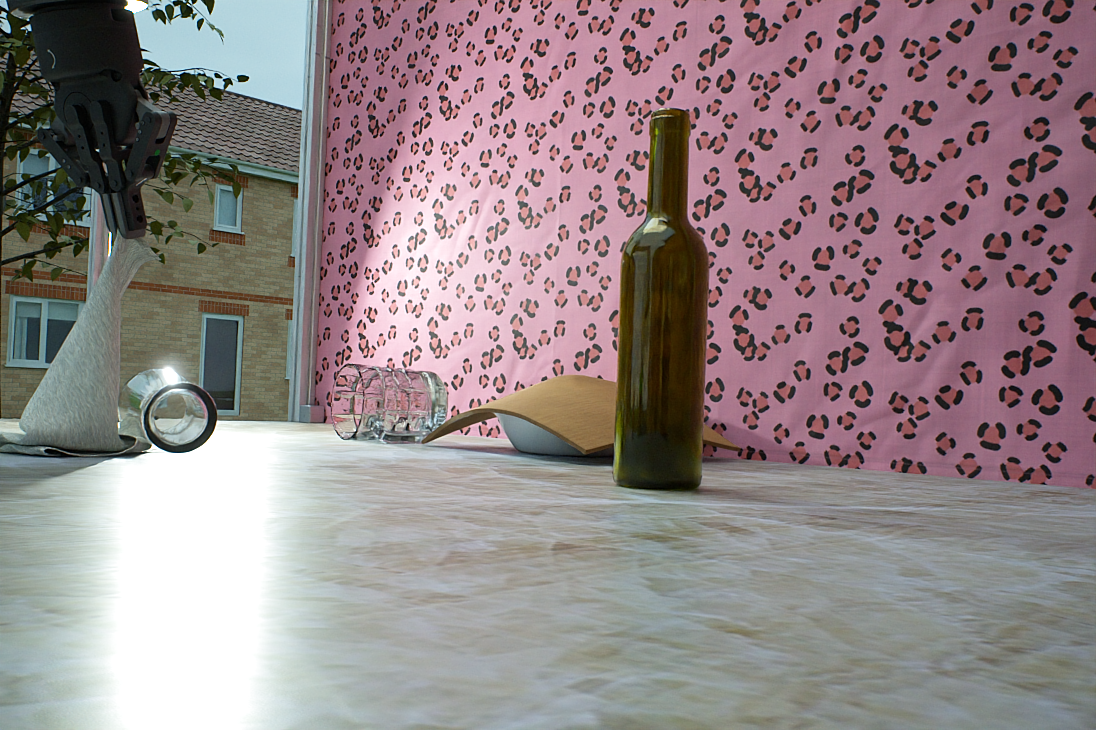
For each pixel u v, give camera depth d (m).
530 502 0.541
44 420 0.714
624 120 1.158
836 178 0.971
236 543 0.364
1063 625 0.279
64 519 0.406
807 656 0.234
